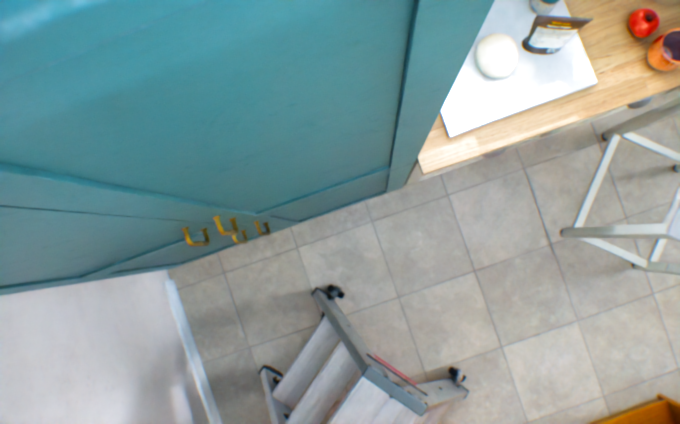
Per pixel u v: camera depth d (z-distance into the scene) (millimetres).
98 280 1778
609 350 2259
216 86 450
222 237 1765
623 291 2263
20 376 1263
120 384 1690
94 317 1678
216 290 2360
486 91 1397
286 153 816
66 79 326
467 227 2308
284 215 1754
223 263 2362
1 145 407
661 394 2225
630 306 2259
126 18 242
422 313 2308
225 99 490
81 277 1424
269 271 2350
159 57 361
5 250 787
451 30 488
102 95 387
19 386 1248
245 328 2348
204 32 332
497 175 2307
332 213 2342
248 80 463
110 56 319
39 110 373
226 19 326
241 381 2342
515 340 2282
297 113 619
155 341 2032
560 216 2287
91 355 1590
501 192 2304
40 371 1341
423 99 732
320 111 645
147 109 446
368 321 2319
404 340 2309
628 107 2096
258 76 462
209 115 518
